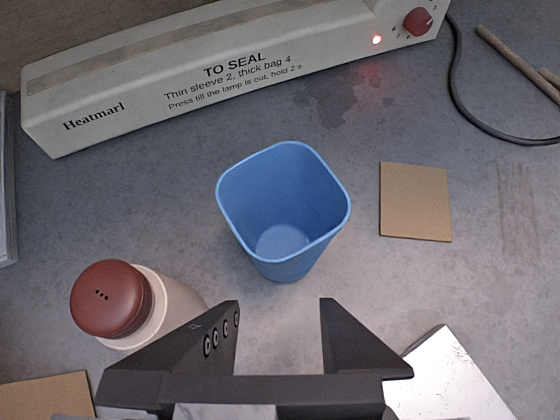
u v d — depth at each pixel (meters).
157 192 0.308
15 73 0.350
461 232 0.288
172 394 0.078
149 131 0.337
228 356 0.153
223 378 0.081
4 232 0.274
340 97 0.350
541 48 0.384
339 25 0.312
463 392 0.223
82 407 0.225
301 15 0.313
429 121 0.337
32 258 0.283
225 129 0.336
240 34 0.303
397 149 0.323
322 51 0.332
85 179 0.315
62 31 0.336
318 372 0.246
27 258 0.284
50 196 0.309
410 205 0.295
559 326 0.253
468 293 0.267
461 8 0.413
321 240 0.182
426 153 0.321
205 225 0.294
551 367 0.240
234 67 0.308
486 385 0.224
